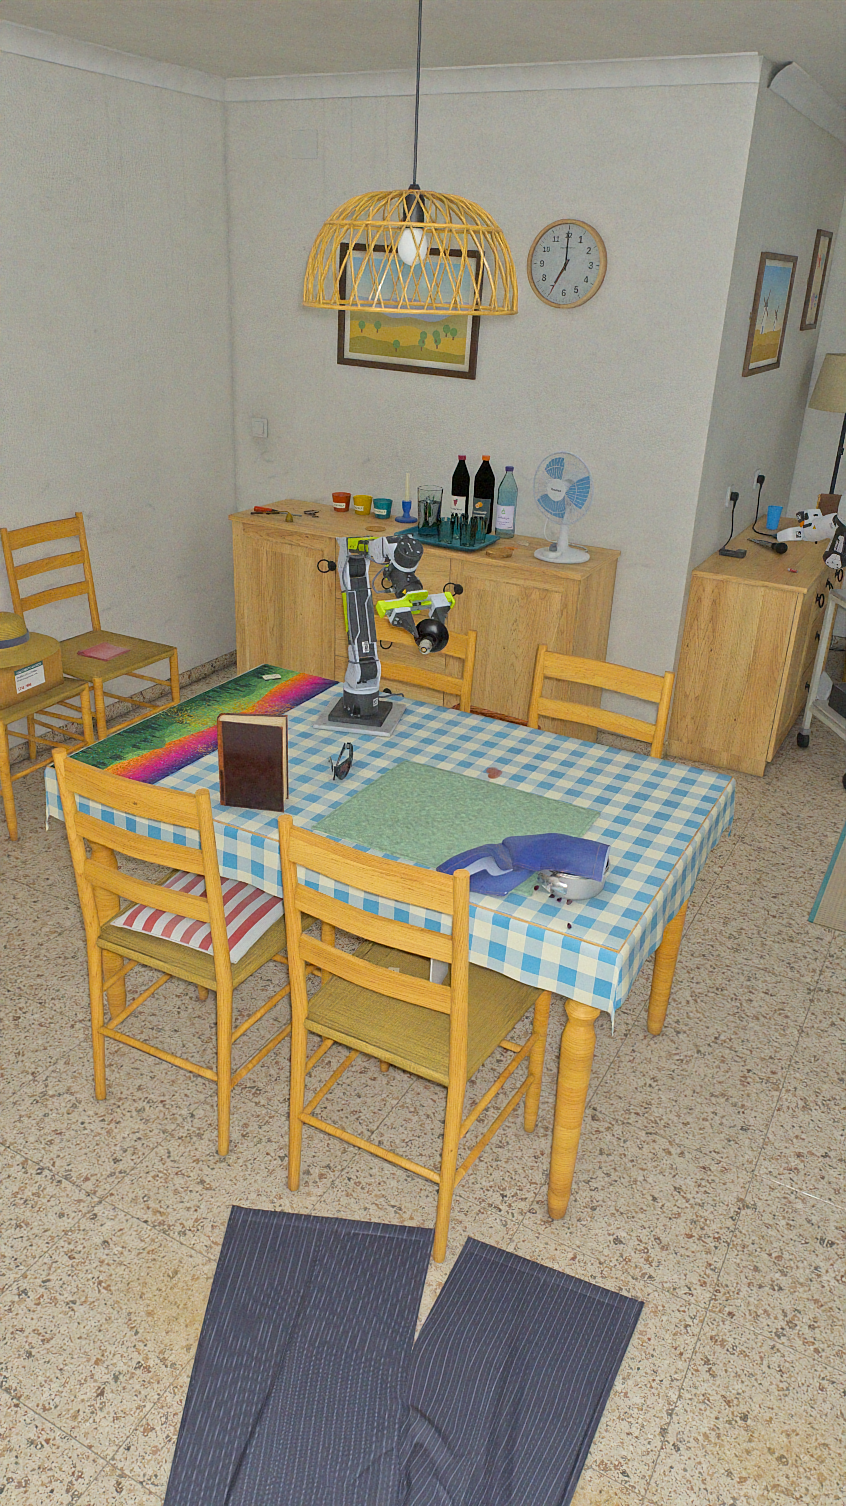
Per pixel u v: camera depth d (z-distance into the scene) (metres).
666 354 3.858
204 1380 1.909
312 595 4.467
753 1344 2.019
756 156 3.602
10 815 3.588
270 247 4.478
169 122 4.121
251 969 2.306
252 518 4.469
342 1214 2.259
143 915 2.395
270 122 4.284
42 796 3.937
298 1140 2.262
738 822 3.957
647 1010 2.925
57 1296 2.057
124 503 4.382
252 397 4.782
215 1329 2.001
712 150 3.560
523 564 3.940
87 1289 2.073
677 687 4.369
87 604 4.330
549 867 2.010
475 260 4.068
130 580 4.518
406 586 2.393
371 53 3.624
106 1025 2.516
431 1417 1.864
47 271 3.782
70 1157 2.373
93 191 3.878
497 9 2.937
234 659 5.292
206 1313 2.026
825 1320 2.072
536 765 2.577
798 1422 1.885
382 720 2.735
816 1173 2.413
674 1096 2.622
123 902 3.315
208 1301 2.050
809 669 4.729
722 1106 2.597
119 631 4.531
